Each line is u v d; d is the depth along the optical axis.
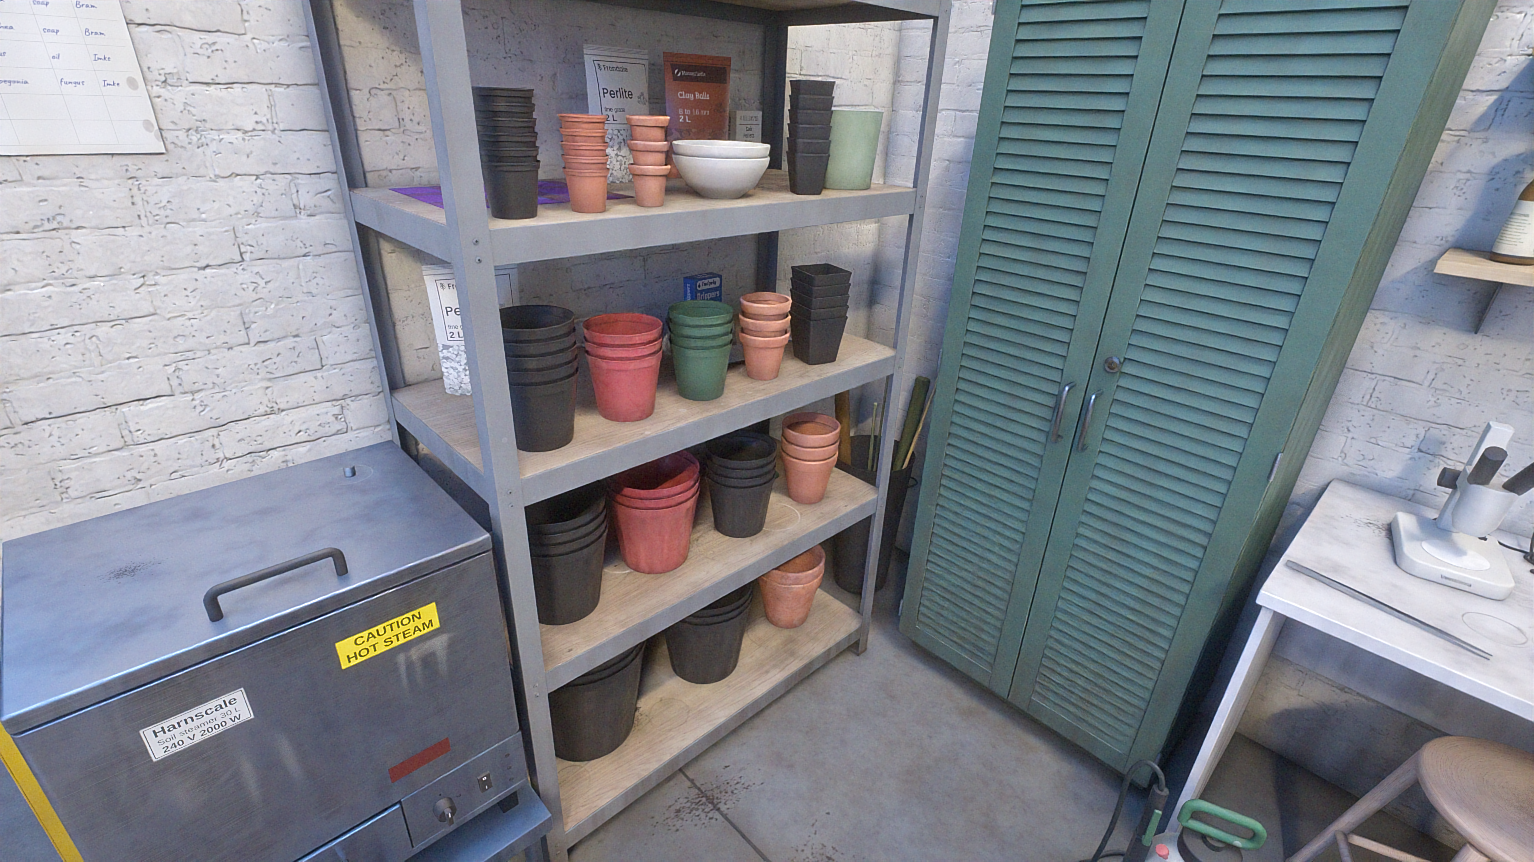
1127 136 1.306
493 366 0.996
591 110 1.386
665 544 1.497
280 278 1.214
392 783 1.072
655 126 1.103
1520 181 1.276
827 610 2.122
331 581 0.933
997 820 1.649
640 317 1.329
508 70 1.357
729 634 1.768
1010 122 1.460
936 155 2.094
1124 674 1.611
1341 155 1.102
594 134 1.027
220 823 0.910
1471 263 1.205
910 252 1.604
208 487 1.245
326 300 1.274
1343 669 1.665
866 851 1.568
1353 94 1.072
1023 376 1.596
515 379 1.100
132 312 1.095
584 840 1.566
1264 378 1.261
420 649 1.028
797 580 1.924
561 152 1.484
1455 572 1.222
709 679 1.830
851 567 2.337
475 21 1.289
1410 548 1.283
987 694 2.001
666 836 1.582
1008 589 1.780
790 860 1.543
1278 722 1.831
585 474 1.176
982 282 1.608
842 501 1.847
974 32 1.914
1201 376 1.328
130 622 0.849
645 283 1.744
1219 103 1.198
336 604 0.918
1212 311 1.286
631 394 1.267
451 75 0.835
